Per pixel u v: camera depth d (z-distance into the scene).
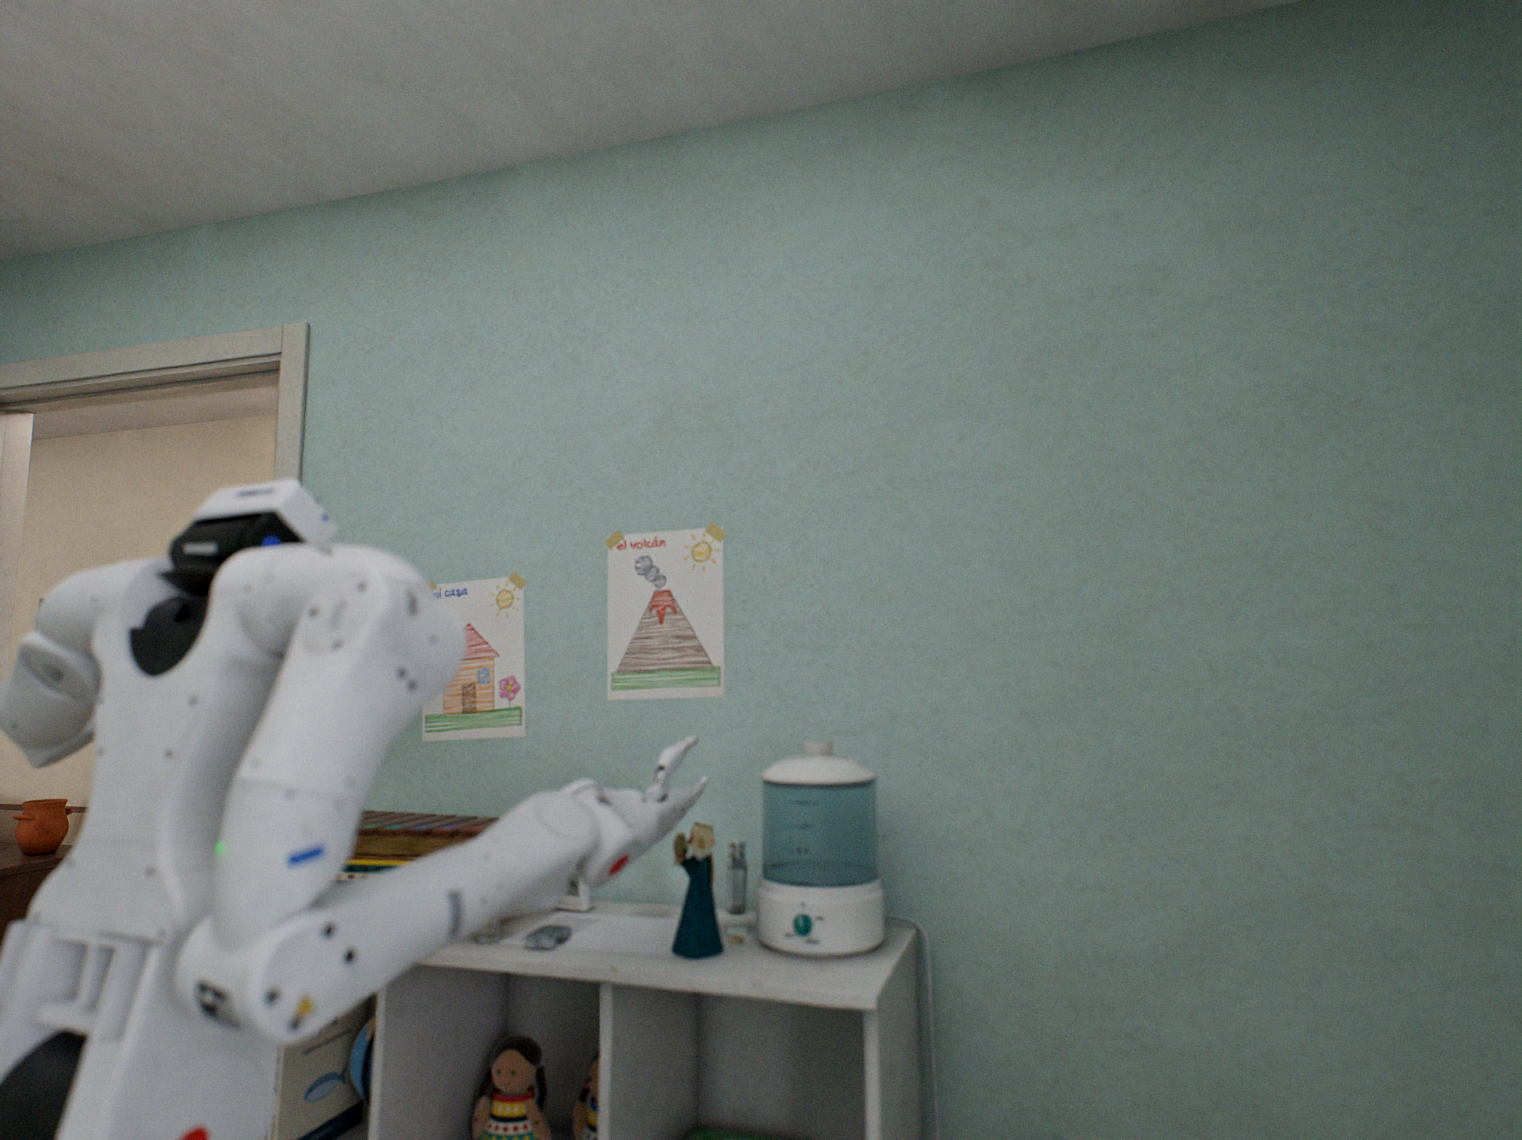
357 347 1.800
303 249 1.871
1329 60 1.317
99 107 1.578
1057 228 1.406
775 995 1.062
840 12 1.345
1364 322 1.263
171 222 1.957
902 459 1.437
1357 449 1.247
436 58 1.444
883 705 1.401
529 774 1.574
